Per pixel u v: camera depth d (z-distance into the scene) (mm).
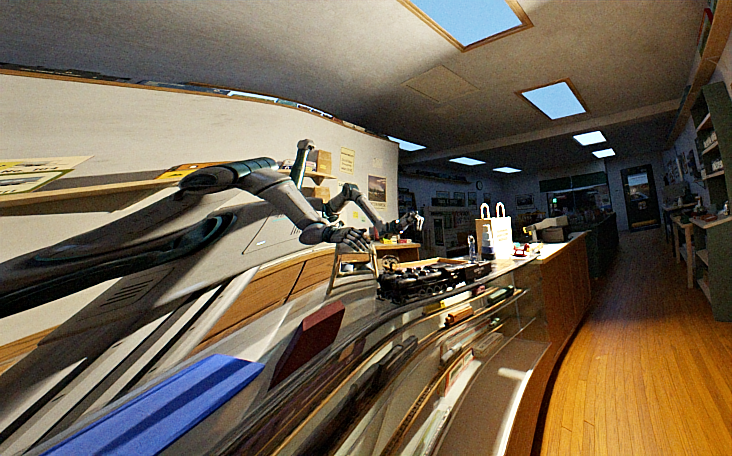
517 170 9097
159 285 627
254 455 464
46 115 1099
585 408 944
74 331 623
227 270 668
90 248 565
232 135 1291
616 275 3290
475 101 3236
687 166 4374
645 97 3739
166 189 1166
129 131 1153
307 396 498
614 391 995
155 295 619
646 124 5199
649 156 8682
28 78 1106
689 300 1744
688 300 1752
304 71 1851
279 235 739
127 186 1019
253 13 1237
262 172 602
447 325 720
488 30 1982
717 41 1662
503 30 2008
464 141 4915
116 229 569
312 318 391
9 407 644
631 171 8761
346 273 609
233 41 1435
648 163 8621
